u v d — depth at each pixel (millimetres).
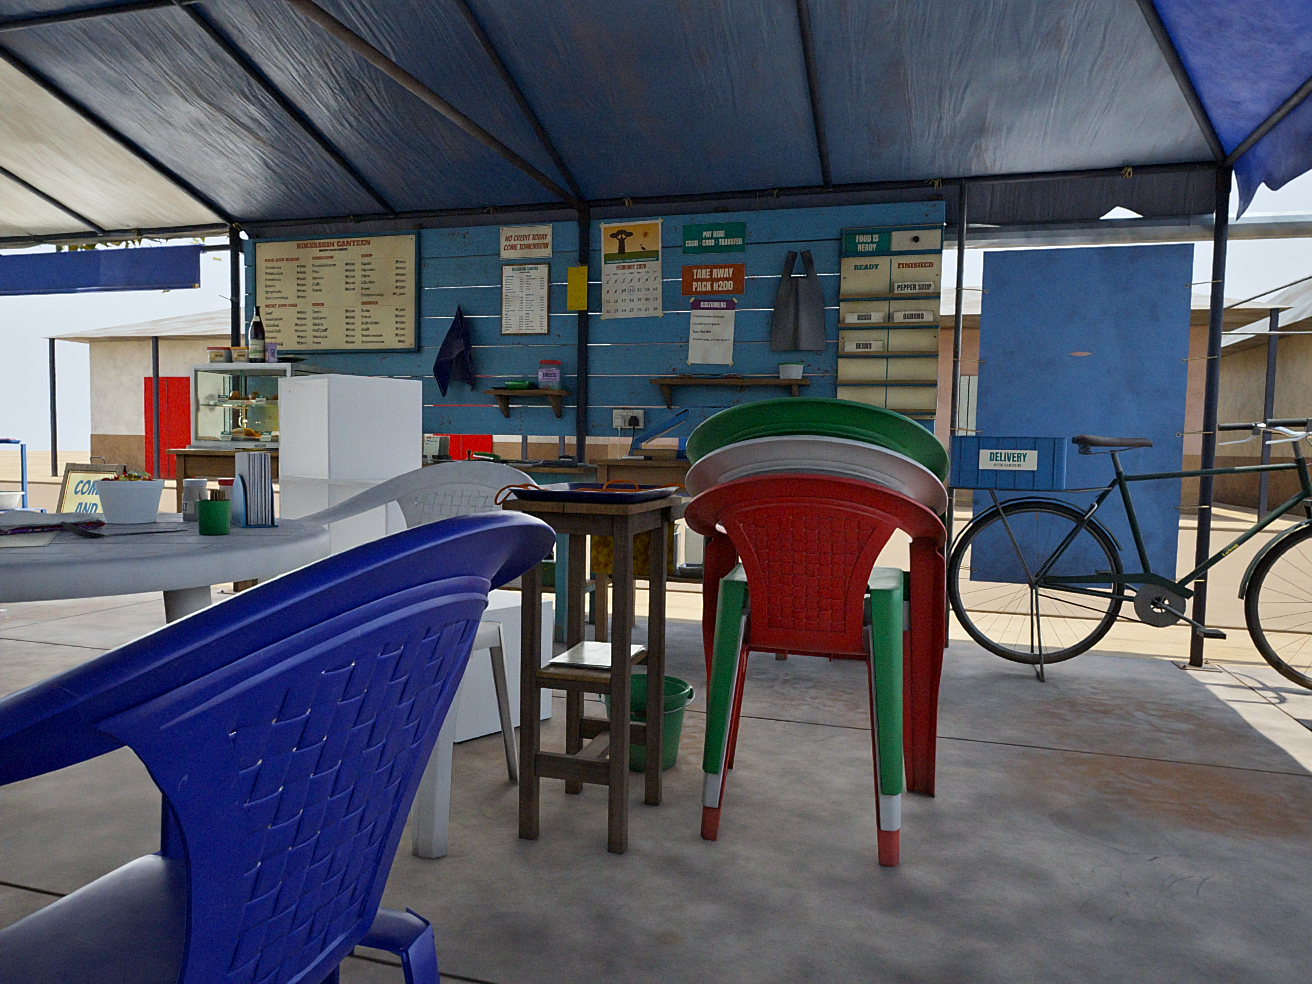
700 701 3028
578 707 2184
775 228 4073
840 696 3124
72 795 2132
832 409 1783
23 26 3436
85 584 1044
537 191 4257
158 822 1992
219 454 4318
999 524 3858
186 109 3835
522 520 629
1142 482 3693
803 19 3002
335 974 818
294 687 514
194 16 3290
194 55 3526
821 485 1794
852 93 3356
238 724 490
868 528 1820
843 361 4005
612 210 4324
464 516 568
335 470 3020
